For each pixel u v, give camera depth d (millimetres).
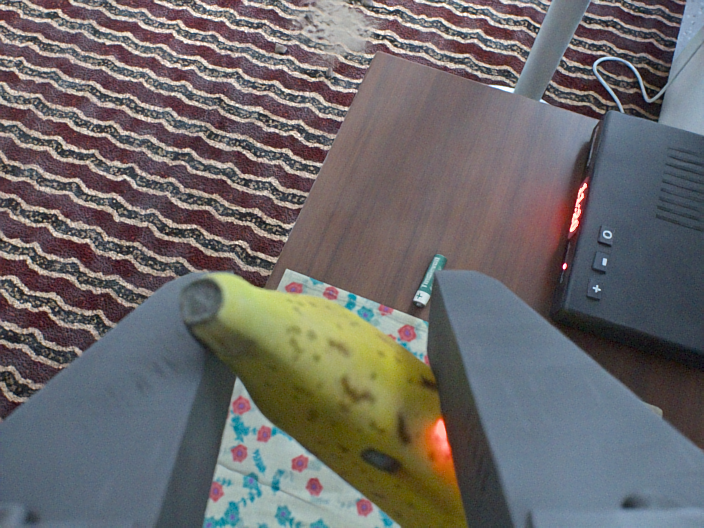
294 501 368
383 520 364
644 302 380
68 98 1109
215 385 111
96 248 994
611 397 96
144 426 89
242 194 1032
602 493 79
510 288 422
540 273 426
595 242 396
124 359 103
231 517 365
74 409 92
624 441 87
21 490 78
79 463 82
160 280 973
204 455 102
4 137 1077
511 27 1170
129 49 1152
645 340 378
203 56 1145
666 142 425
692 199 408
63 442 86
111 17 1182
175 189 1036
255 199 1028
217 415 113
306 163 1055
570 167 459
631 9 1186
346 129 472
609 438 88
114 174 1047
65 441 86
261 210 1020
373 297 419
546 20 680
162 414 91
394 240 436
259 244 996
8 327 943
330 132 1079
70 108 1100
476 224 441
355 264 429
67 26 1173
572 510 69
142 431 88
